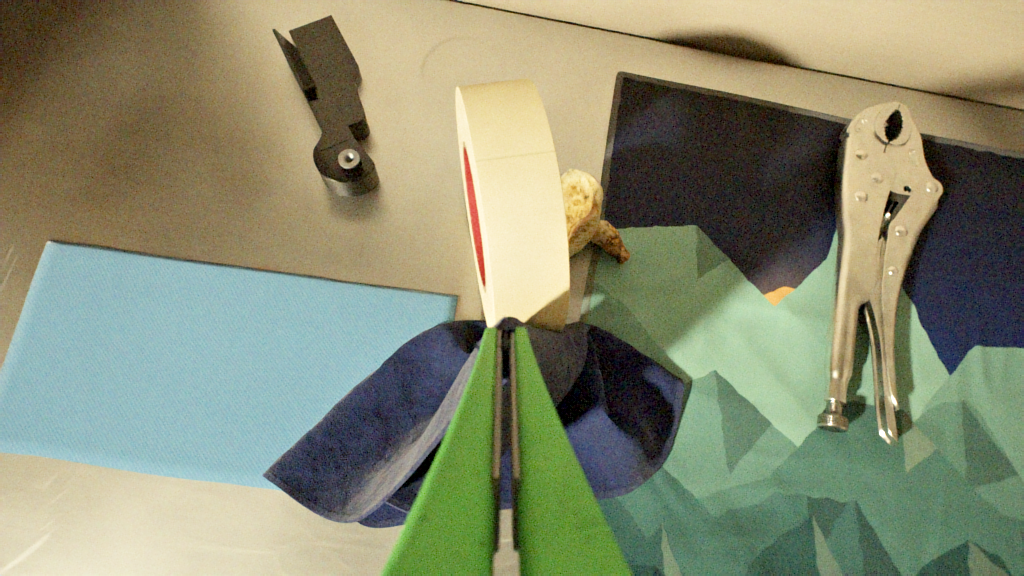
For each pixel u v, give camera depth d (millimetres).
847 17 412
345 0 452
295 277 383
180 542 335
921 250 412
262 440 350
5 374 354
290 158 410
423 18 450
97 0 440
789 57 455
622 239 403
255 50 434
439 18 451
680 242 405
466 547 83
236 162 407
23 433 345
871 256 390
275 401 357
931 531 357
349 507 307
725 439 367
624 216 409
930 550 353
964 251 414
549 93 436
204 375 360
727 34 445
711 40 453
